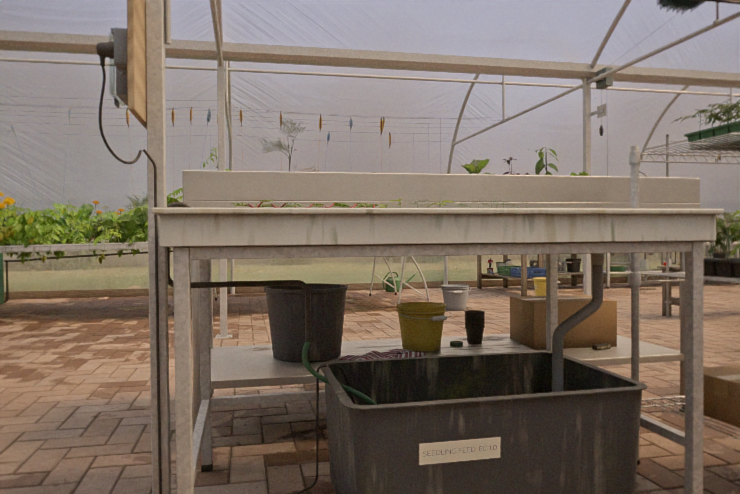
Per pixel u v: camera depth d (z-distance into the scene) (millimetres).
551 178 2242
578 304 2548
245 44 4341
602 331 2565
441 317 2467
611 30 4652
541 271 7234
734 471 1799
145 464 1914
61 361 3557
